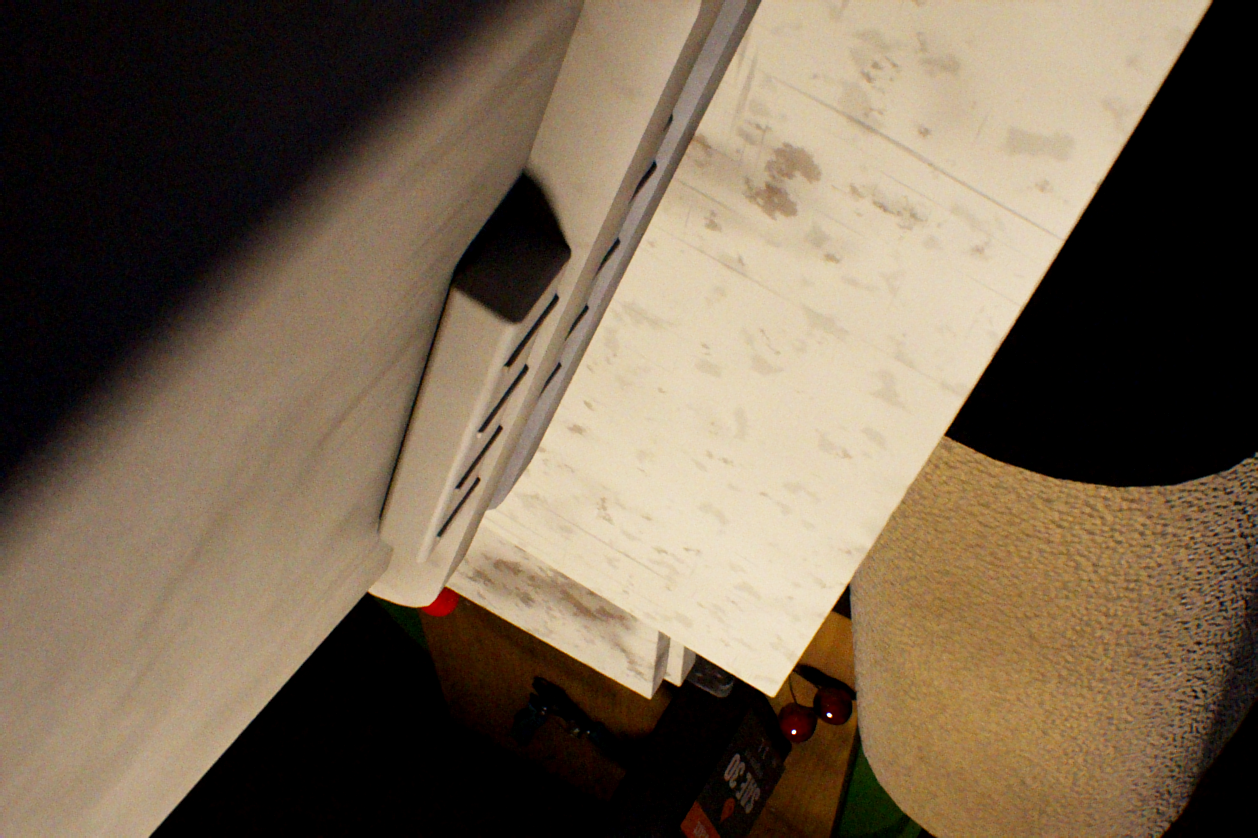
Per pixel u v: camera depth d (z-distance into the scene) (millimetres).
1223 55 1206
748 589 649
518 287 384
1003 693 797
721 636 696
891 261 450
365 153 278
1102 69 359
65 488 256
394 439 462
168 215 257
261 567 421
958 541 716
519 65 312
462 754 1819
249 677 519
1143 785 871
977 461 663
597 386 586
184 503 317
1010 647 761
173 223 257
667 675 967
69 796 401
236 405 304
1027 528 683
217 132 261
